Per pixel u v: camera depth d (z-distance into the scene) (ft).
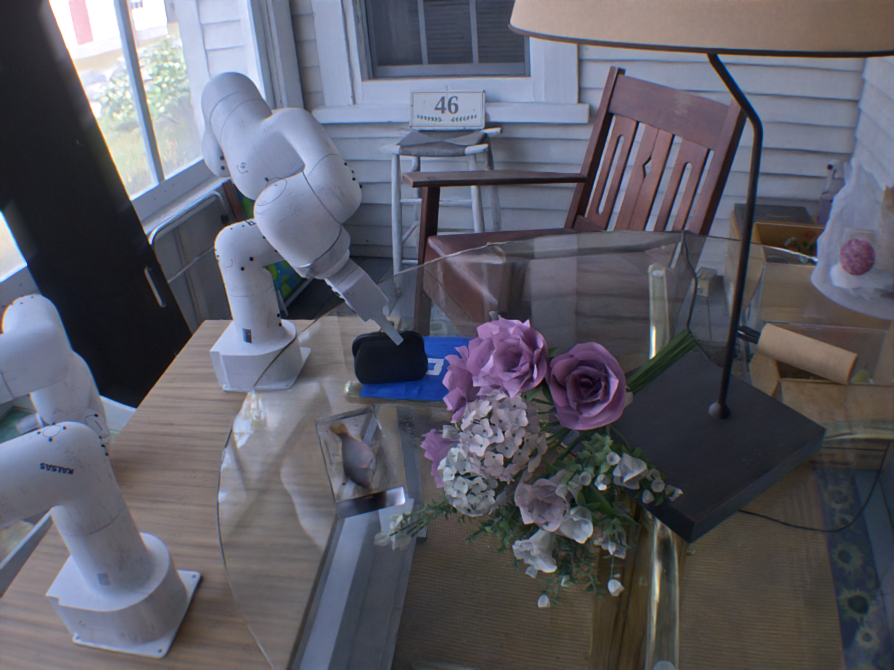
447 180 6.637
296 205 2.497
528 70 8.449
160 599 2.423
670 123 6.146
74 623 2.375
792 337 2.995
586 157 7.204
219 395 3.899
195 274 7.438
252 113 2.739
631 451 2.090
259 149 2.634
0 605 2.601
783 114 7.718
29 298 2.775
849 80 7.294
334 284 2.682
